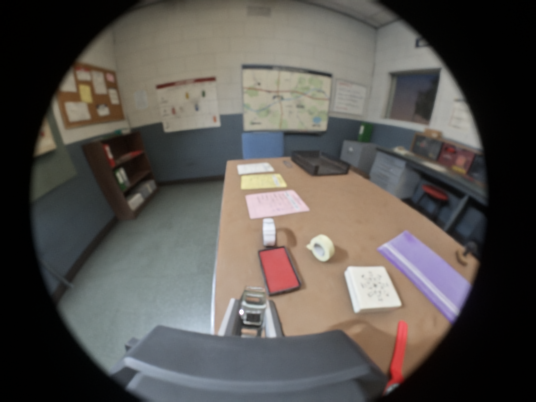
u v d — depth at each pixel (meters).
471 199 0.733
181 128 1.938
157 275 0.955
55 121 0.621
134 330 0.594
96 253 1.045
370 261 0.283
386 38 1.293
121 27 0.948
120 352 0.463
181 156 2.181
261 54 1.580
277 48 1.553
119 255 1.071
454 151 0.878
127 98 1.527
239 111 1.977
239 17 1.252
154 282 0.901
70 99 0.723
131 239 1.261
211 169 2.399
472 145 0.744
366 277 0.224
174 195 2.071
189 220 1.553
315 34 1.461
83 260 0.912
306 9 1.237
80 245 0.915
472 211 0.802
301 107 2.052
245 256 0.318
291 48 1.567
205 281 0.948
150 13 0.968
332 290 0.239
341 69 1.775
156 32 1.150
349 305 0.210
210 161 2.318
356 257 0.298
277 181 0.668
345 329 0.177
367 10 1.030
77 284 0.729
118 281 0.854
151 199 1.981
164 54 1.349
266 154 1.353
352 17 1.281
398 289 0.214
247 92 1.834
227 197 0.550
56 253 0.648
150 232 1.367
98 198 1.217
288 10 1.243
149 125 1.819
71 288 0.676
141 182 2.000
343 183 0.649
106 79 1.119
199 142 2.121
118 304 0.705
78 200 0.950
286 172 0.774
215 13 1.173
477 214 0.745
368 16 1.144
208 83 1.679
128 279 0.886
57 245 0.672
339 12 1.248
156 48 1.275
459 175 0.848
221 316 0.207
